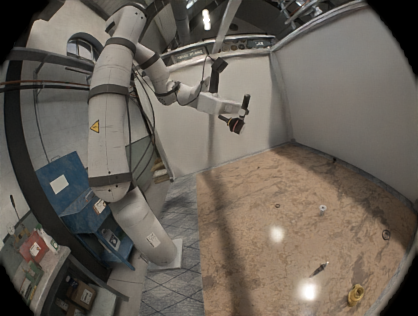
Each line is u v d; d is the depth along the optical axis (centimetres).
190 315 17.5
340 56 24.2
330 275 14.2
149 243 27.6
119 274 102.2
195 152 87.9
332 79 35.5
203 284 24.9
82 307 39.4
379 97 15.2
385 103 13.3
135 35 19.1
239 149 89.8
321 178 43.2
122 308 62.1
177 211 56.8
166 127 80.5
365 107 24.1
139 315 16.9
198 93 35.0
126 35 17.0
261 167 69.1
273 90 77.0
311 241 24.7
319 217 29.5
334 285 11.6
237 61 69.0
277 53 62.4
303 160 60.3
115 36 15.4
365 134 28.3
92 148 18.5
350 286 8.4
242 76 72.9
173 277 28.2
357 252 13.6
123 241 130.9
